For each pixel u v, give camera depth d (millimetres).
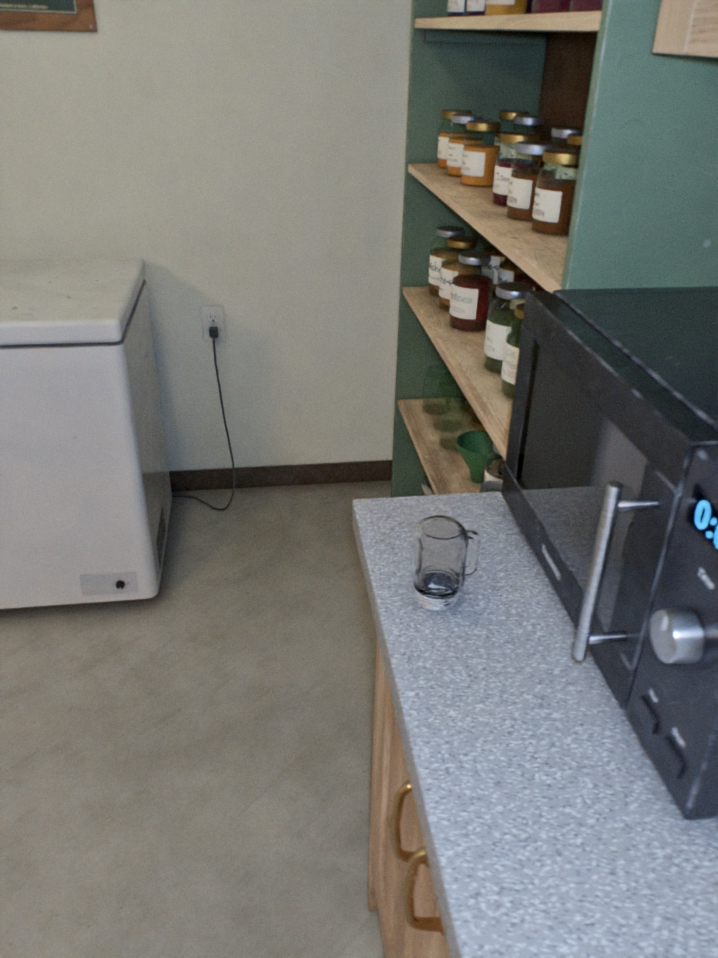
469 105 1958
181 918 1470
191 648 2106
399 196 2415
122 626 2177
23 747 1808
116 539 2106
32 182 2253
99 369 1868
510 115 1892
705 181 981
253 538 2565
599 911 562
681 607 587
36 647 2097
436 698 738
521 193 1396
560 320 812
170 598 2288
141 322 2176
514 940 543
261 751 1812
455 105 1954
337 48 2193
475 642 807
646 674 659
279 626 2191
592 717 722
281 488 2846
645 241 1009
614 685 722
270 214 2388
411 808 951
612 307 848
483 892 573
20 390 1866
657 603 634
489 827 620
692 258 1029
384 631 819
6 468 1960
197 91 2197
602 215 984
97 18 2080
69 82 2143
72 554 2111
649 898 572
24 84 2131
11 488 1989
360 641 2144
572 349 778
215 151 2280
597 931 550
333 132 2299
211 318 2514
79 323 1805
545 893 573
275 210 2385
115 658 2067
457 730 705
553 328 824
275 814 1668
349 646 2126
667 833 618
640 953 537
